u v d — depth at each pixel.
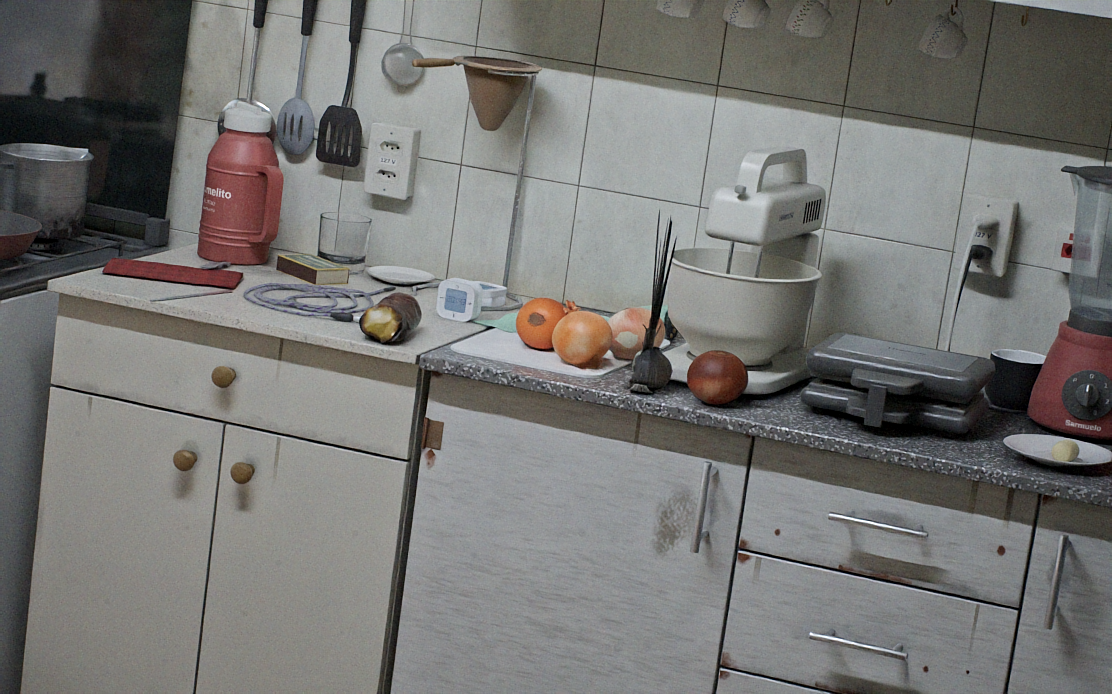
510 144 4.671
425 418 4.239
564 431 4.173
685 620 4.155
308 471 4.318
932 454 3.966
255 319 4.293
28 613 4.531
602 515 4.173
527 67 4.570
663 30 4.550
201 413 4.365
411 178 4.726
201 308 4.322
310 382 4.292
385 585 4.304
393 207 4.762
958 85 4.401
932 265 4.460
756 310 4.139
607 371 4.214
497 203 4.697
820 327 4.540
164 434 4.393
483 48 4.661
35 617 4.527
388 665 4.352
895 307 4.492
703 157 4.561
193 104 4.859
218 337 4.334
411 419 4.245
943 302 4.465
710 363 4.069
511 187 4.683
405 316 4.259
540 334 4.270
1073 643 3.961
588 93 4.611
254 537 4.368
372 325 4.223
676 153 4.576
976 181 4.415
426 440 4.250
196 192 4.884
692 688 4.169
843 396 4.097
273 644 4.387
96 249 4.712
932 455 3.961
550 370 4.189
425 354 4.199
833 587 4.069
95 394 4.437
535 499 4.206
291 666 4.382
